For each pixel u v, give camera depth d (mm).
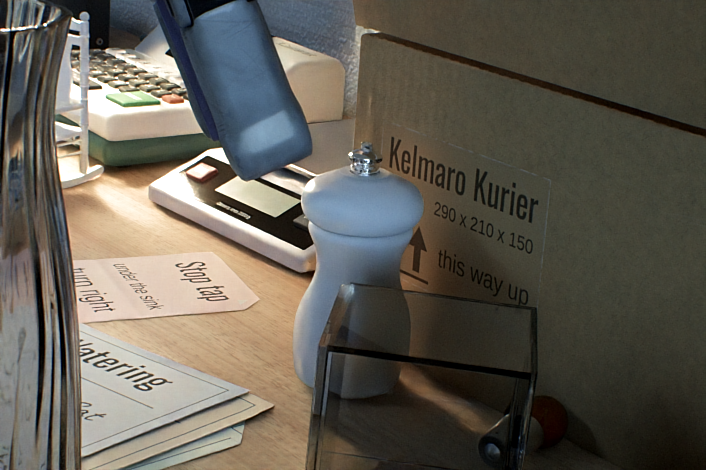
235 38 323
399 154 792
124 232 967
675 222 660
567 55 684
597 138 688
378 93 799
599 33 664
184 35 326
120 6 1583
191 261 924
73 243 942
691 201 652
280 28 1372
